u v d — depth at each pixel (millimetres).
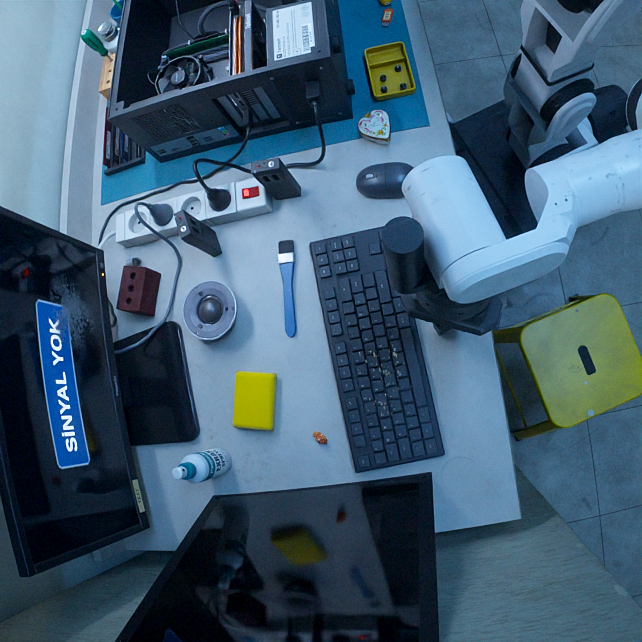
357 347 775
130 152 883
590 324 1144
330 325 782
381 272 790
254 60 771
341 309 790
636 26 1715
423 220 439
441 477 758
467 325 605
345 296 787
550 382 1136
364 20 878
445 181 430
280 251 823
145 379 817
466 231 414
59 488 523
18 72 690
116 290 858
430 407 763
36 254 583
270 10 713
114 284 861
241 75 682
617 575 1465
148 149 821
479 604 506
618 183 417
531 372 1148
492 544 715
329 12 722
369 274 791
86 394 635
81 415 612
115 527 608
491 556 662
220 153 869
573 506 1518
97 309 710
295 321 809
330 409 790
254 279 831
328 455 780
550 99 1003
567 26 800
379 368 768
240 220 848
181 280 846
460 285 414
